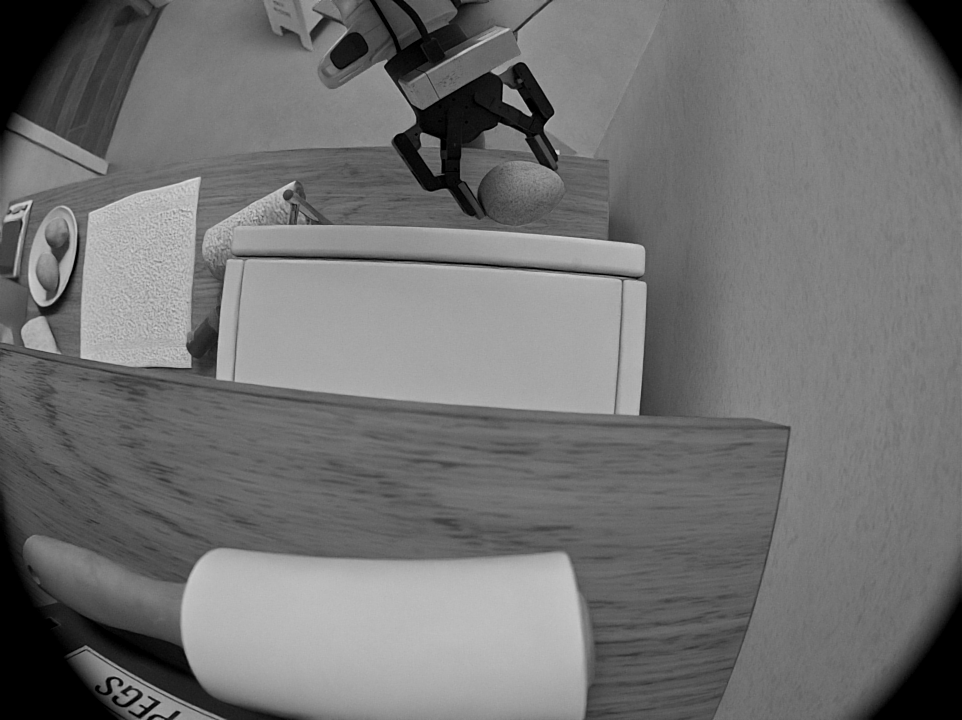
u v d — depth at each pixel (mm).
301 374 368
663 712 133
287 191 413
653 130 527
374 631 91
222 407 138
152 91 1585
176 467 137
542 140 415
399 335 369
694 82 385
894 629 111
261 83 1578
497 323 369
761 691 190
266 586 99
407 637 91
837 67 172
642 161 580
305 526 136
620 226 699
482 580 104
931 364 127
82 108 1591
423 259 375
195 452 137
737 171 315
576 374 367
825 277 210
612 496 137
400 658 88
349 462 137
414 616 95
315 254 374
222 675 84
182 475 137
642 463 137
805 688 153
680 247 444
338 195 646
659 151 507
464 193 413
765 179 273
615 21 1581
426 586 102
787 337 249
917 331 137
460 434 137
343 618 94
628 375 367
